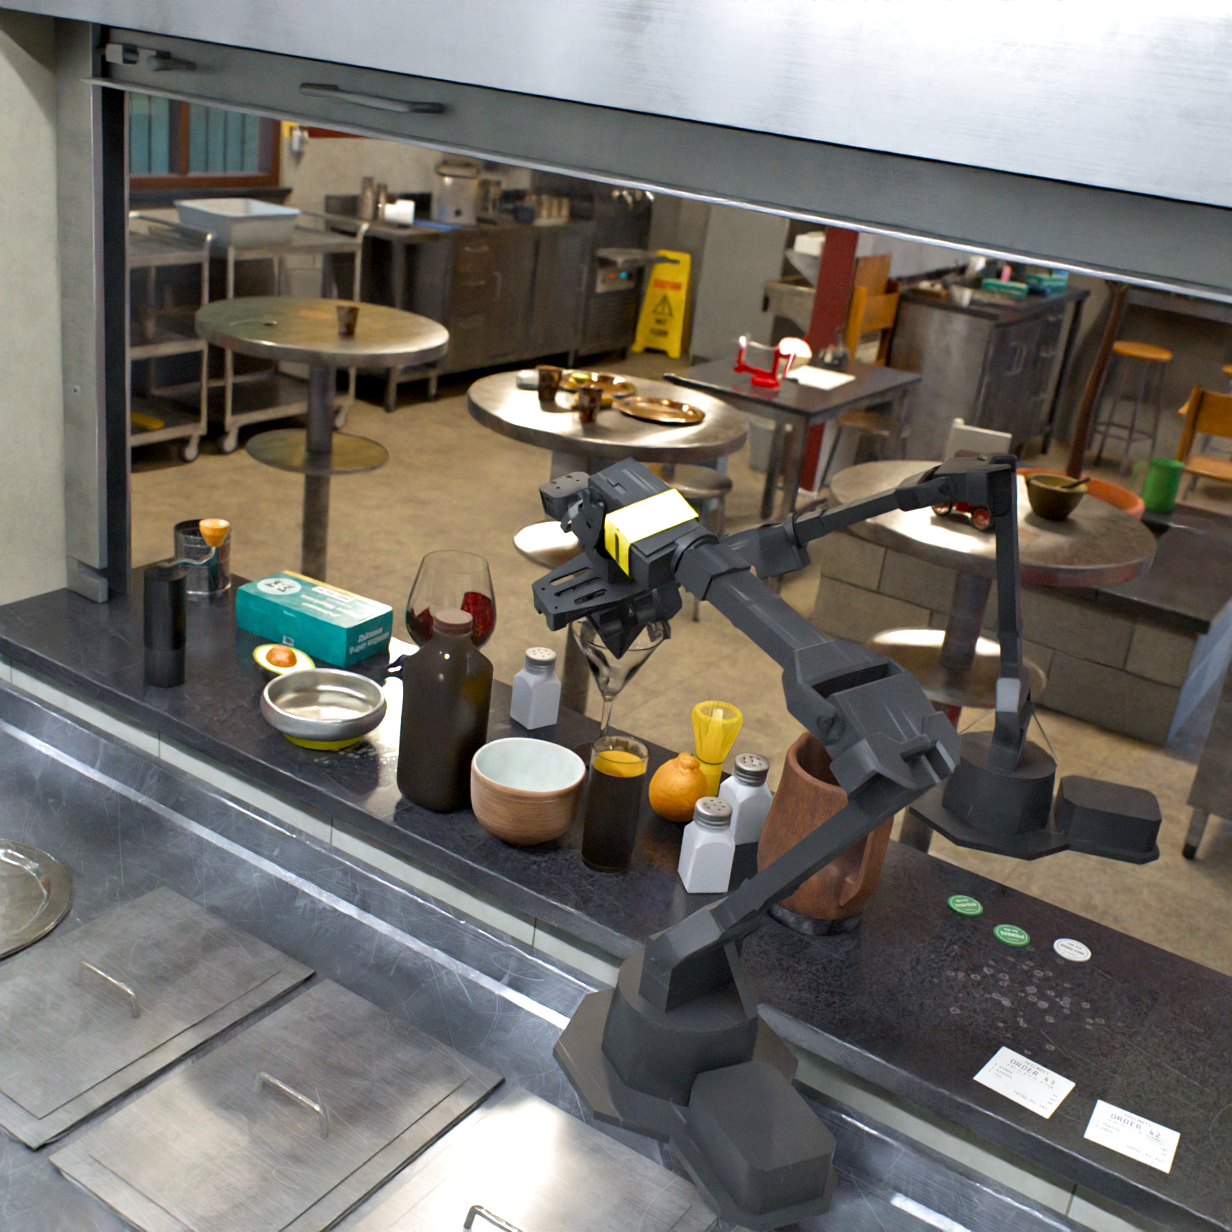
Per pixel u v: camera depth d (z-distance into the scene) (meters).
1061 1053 1.378
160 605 1.809
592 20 1.279
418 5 1.375
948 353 6.594
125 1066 1.415
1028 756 1.779
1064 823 1.755
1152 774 4.366
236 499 5.661
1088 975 1.504
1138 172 1.068
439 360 7.273
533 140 1.504
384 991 1.581
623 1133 1.423
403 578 5.105
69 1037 1.443
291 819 1.770
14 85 1.811
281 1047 1.466
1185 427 5.596
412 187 7.439
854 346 6.405
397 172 7.313
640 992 1.248
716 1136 1.157
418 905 1.646
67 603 2.057
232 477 5.902
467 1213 1.272
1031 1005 1.444
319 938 1.655
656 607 1.749
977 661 3.354
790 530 1.770
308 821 1.753
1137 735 4.587
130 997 1.474
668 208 9.247
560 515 1.318
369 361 3.855
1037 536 3.027
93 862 1.740
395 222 6.947
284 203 6.745
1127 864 3.840
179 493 5.646
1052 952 1.536
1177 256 1.195
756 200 1.379
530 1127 1.404
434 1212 1.291
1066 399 8.187
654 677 4.583
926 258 6.983
